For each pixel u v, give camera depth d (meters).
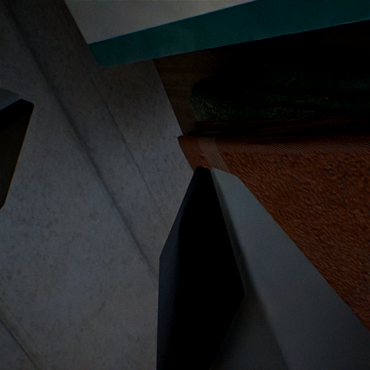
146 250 0.681
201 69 0.362
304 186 0.258
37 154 0.554
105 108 0.607
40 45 0.553
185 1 0.227
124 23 0.267
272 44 0.305
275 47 0.305
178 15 0.236
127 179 0.644
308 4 0.186
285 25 0.198
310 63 0.289
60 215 0.581
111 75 0.603
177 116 0.416
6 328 0.567
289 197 0.270
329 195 0.250
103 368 0.646
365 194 0.232
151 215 0.674
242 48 0.323
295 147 0.244
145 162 0.651
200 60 0.357
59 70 0.570
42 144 0.557
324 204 0.256
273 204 0.282
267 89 0.299
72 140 0.579
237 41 0.220
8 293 0.553
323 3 0.182
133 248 0.653
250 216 0.053
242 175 0.284
